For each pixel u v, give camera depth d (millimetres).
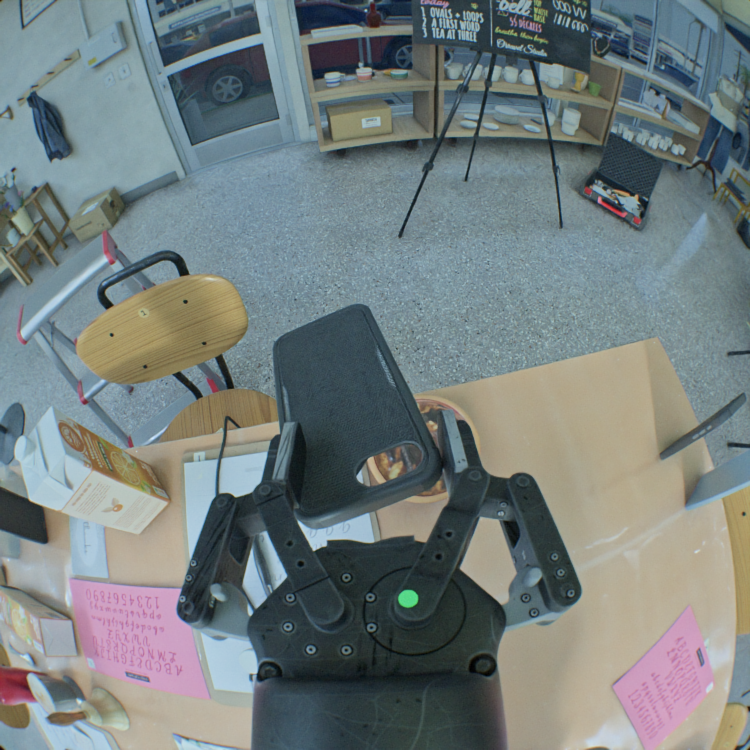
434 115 1989
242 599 107
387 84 1681
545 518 114
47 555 347
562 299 1467
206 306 616
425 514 384
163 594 337
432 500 356
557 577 94
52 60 814
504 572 343
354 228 1757
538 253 1613
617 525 349
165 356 678
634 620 281
